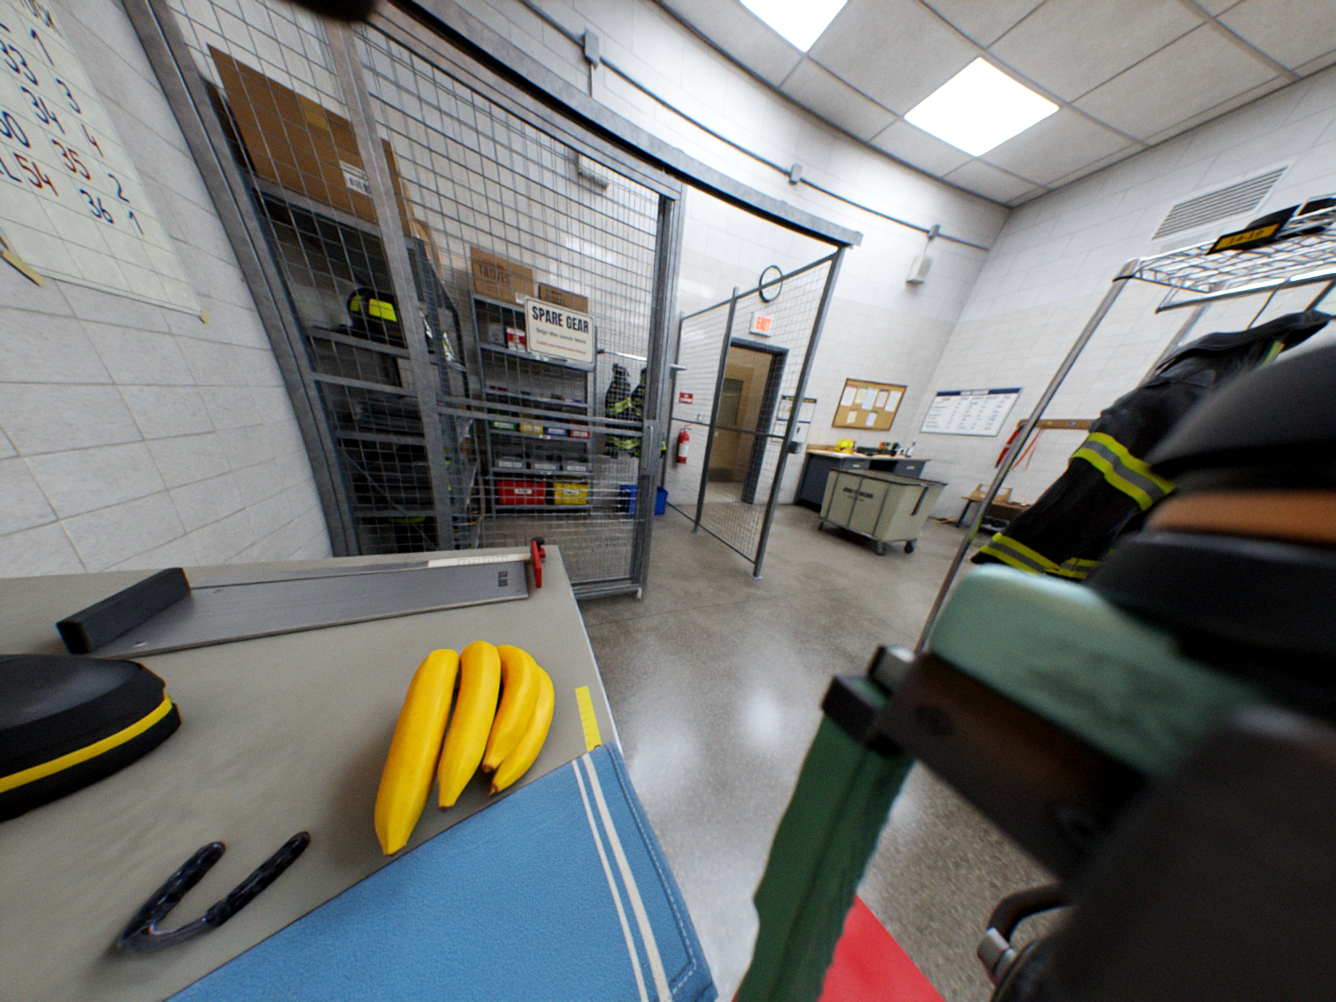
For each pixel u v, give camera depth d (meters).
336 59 1.292
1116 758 0.058
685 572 2.880
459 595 0.640
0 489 0.760
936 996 0.426
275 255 1.499
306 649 0.518
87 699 0.365
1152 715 0.056
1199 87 4.070
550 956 0.279
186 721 0.427
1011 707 0.065
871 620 2.557
